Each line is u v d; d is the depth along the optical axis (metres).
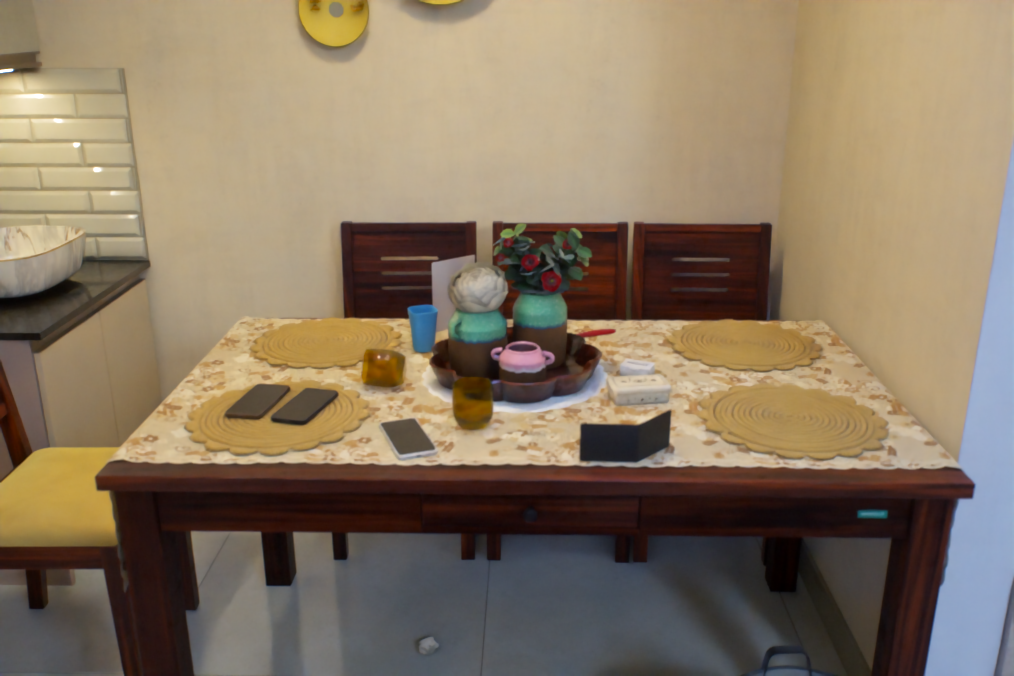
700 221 2.959
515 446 1.723
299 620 2.468
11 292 2.540
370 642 2.381
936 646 1.837
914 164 1.908
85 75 2.849
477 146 2.899
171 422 1.826
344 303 2.897
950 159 1.744
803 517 1.645
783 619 2.467
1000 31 1.561
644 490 1.604
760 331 2.308
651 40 2.785
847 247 2.308
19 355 2.395
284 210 2.979
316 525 1.673
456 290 1.992
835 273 2.397
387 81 2.842
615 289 2.883
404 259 3.022
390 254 2.879
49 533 2.004
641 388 1.889
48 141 2.921
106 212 2.990
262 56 2.826
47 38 2.824
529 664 2.300
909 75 1.936
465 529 1.669
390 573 2.672
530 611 2.502
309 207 2.973
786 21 2.759
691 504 1.642
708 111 2.848
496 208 2.961
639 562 2.712
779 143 2.875
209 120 2.892
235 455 1.691
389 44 2.807
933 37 1.821
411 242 2.872
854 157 2.261
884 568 2.057
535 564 2.713
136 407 2.983
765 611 2.500
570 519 1.656
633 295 2.876
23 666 2.297
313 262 3.032
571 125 2.872
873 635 2.120
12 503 2.066
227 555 2.762
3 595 2.576
